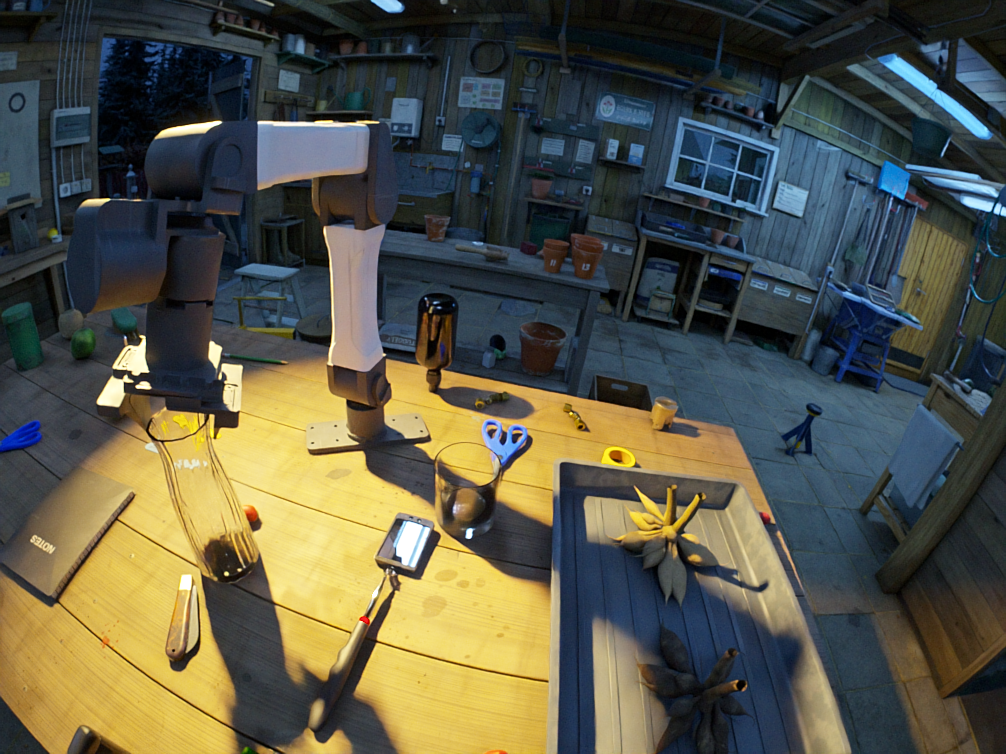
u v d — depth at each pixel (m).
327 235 0.482
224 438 0.601
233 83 2.868
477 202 4.148
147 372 0.246
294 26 2.959
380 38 3.439
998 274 3.249
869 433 2.690
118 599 0.318
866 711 0.876
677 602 0.472
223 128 0.224
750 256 3.792
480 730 0.317
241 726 0.262
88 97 1.390
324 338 2.153
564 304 1.804
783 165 3.473
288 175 0.320
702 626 0.440
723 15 2.277
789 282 3.515
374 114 3.830
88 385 0.622
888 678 0.971
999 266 3.202
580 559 0.520
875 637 1.146
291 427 0.665
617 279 3.814
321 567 0.448
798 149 3.362
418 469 0.632
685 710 0.309
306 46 3.149
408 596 0.440
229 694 0.285
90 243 0.166
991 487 0.963
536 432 0.765
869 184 3.325
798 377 3.449
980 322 3.589
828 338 4.171
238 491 0.516
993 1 0.610
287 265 3.802
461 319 3.344
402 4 2.653
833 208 3.541
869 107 2.915
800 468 2.169
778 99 3.147
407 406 0.774
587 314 1.797
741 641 0.418
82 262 0.170
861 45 1.774
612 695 0.358
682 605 0.466
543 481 0.652
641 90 3.413
